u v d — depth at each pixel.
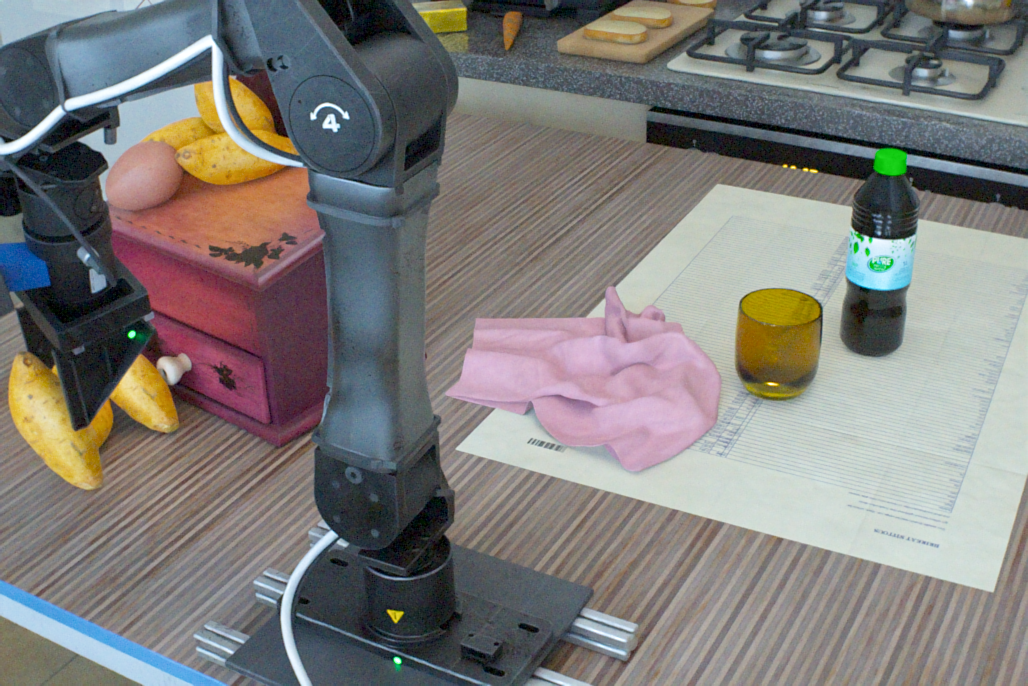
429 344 1.303
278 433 1.140
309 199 0.729
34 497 1.082
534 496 1.071
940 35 1.894
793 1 2.234
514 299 1.384
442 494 0.862
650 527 1.029
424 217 0.748
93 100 0.757
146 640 0.922
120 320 0.894
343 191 0.711
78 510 1.065
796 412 1.172
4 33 2.404
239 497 1.079
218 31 0.694
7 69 0.802
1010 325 1.305
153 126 2.305
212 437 1.161
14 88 0.807
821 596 0.947
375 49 0.693
